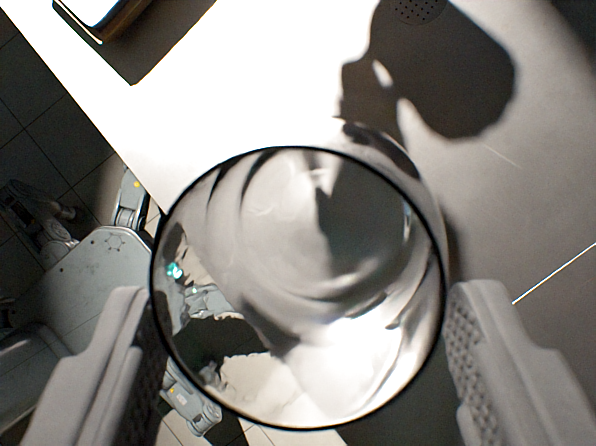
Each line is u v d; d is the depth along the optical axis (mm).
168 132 440
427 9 421
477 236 429
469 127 425
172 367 1086
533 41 418
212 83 436
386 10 424
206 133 438
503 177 425
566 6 415
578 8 415
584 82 417
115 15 403
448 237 430
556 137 421
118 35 427
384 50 426
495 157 425
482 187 427
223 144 438
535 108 421
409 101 427
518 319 113
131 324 115
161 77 438
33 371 946
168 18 435
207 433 1333
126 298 122
